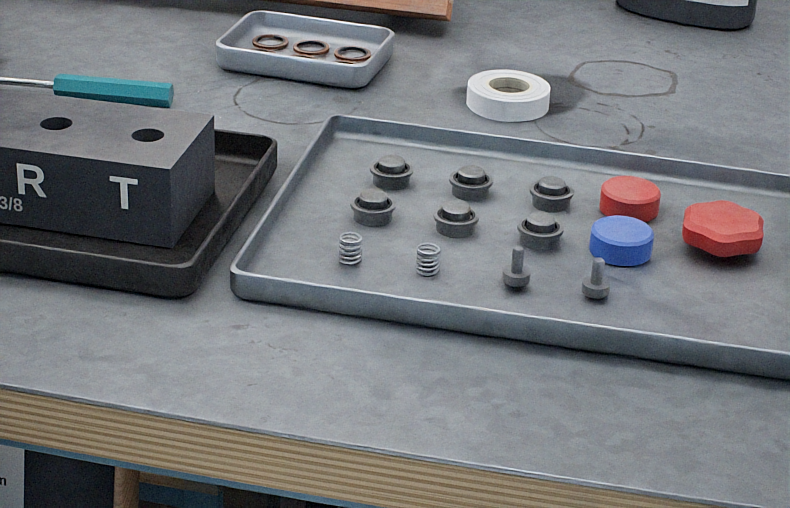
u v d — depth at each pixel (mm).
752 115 1013
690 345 738
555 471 669
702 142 972
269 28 1087
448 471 676
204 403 701
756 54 1110
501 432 692
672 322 775
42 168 808
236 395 707
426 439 685
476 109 990
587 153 919
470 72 1051
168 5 1138
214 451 697
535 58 1079
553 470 670
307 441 685
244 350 740
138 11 1125
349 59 1046
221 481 763
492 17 1145
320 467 689
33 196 817
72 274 780
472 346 753
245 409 698
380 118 978
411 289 791
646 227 831
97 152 805
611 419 705
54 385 706
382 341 753
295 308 776
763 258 838
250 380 719
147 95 974
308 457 688
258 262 807
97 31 1088
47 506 1338
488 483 675
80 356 728
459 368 736
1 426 717
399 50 1079
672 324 773
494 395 718
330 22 1073
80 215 816
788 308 792
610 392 724
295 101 995
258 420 691
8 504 1345
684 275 817
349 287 764
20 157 807
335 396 711
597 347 749
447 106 999
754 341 763
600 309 783
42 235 822
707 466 677
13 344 734
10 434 718
